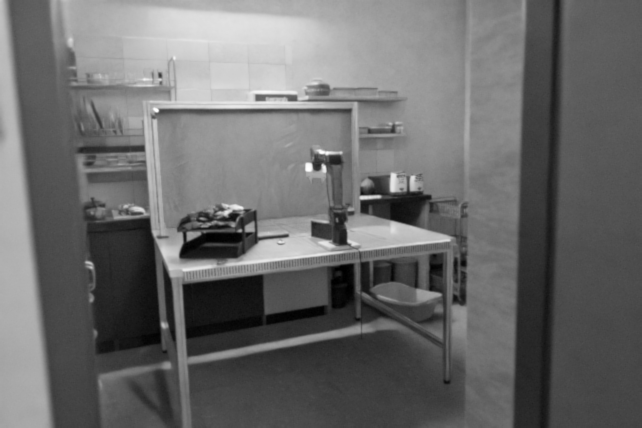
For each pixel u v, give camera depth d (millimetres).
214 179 3218
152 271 3227
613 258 850
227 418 2386
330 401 2516
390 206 4543
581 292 915
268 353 3116
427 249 2463
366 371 2834
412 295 3845
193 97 3756
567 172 923
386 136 4191
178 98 3715
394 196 3971
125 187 3642
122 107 3572
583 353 921
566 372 961
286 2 3959
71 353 653
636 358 825
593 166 872
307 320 3678
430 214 4738
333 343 3243
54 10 602
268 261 2169
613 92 826
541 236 1025
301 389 2648
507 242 1343
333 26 4137
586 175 886
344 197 3546
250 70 3901
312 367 2904
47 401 651
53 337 642
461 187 4845
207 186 3204
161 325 3053
